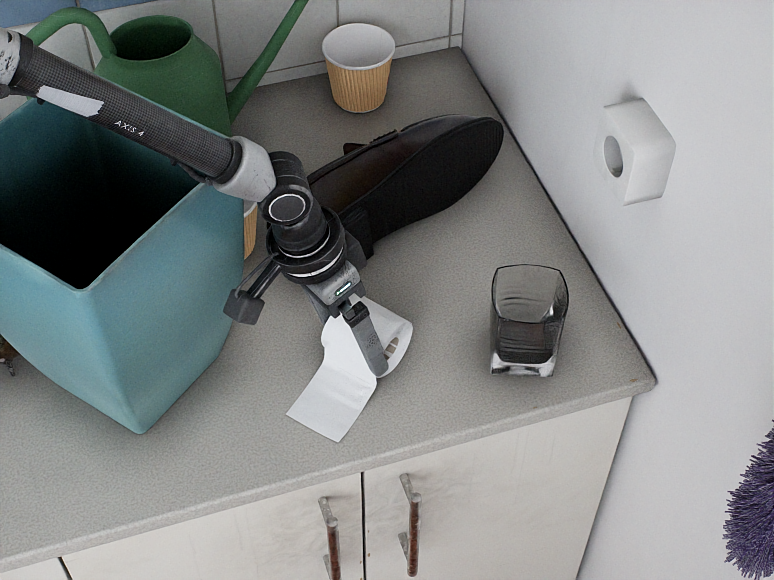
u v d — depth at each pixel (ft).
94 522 3.321
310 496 3.602
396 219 4.010
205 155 2.759
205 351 3.530
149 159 3.356
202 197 2.969
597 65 3.572
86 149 3.452
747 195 2.891
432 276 3.959
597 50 3.546
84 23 3.741
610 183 3.372
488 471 3.866
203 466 3.448
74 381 3.331
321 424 3.544
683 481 3.698
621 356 3.732
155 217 3.533
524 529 4.327
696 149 3.089
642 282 3.636
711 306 3.222
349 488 3.644
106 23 4.181
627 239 3.668
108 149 3.451
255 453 3.479
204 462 3.457
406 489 3.648
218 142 2.784
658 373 3.685
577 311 3.857
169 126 2.679
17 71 2.416
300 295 3.899
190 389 3.636
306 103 4.566
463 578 4.496
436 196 4.081
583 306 3.872
